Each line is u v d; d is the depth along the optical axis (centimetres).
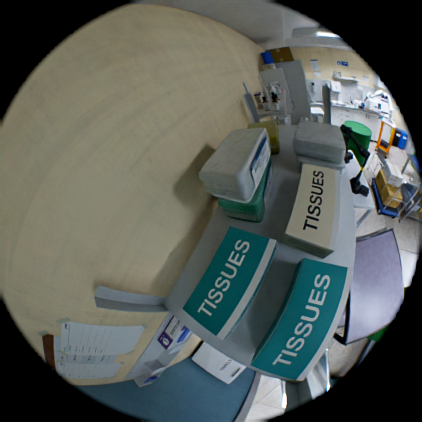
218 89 38.7
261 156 26.0
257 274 20.3
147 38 11.7
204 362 55.8
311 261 16.2
